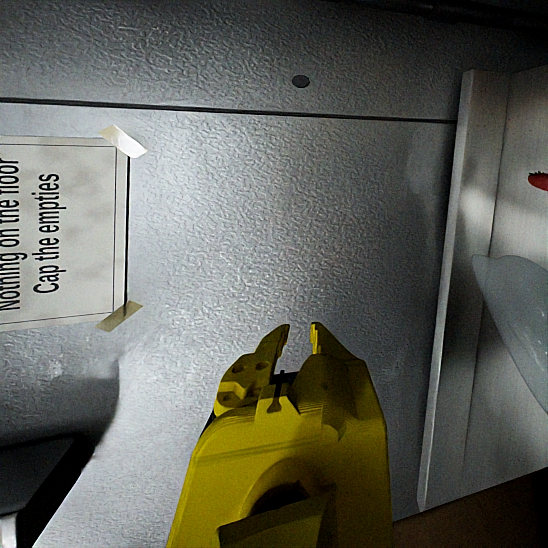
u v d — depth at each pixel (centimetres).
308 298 25.7
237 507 5.5
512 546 14.4
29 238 19.7
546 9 29.2
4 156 18.9
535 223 21.5
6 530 17.2
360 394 7.9
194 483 5.6
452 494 28.7
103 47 19.8
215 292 23.5
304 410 6.7
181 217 22.2
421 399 30.3
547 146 20.8
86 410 21.9
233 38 21.9
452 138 27.9
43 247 20.0
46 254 20.0
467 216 25.5
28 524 17.9
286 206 24.3
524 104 23.4
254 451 6.1
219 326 23.9
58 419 21.5
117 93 20.3
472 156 25.0
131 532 23.8
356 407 7.4
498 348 24.7
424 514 15.5
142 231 21.6
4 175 19.0
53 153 19.5
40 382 20.9
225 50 21.8
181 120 21.5
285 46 22.9
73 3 19.1
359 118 25.2
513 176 24.2
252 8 22.0
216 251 23.2
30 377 20.7
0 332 20.0
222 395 7.4
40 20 18.7
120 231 21.1
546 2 29.1
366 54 24.7
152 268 22.1
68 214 20.1
